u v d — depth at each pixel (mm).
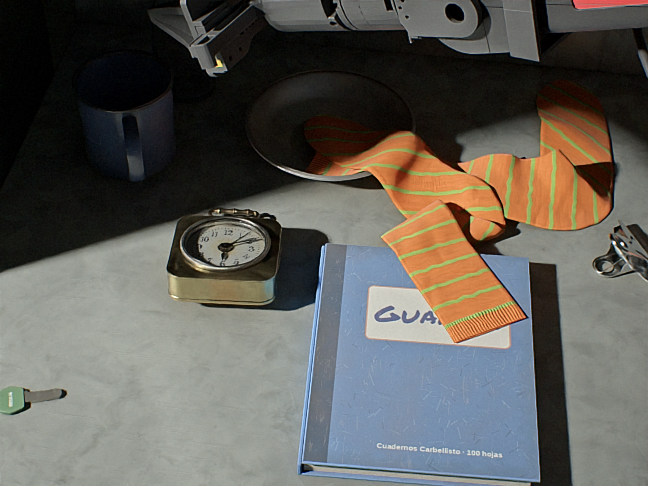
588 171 1061
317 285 948
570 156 1075
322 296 934
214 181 1046
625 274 979
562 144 1084
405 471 826
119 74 1055
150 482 833
